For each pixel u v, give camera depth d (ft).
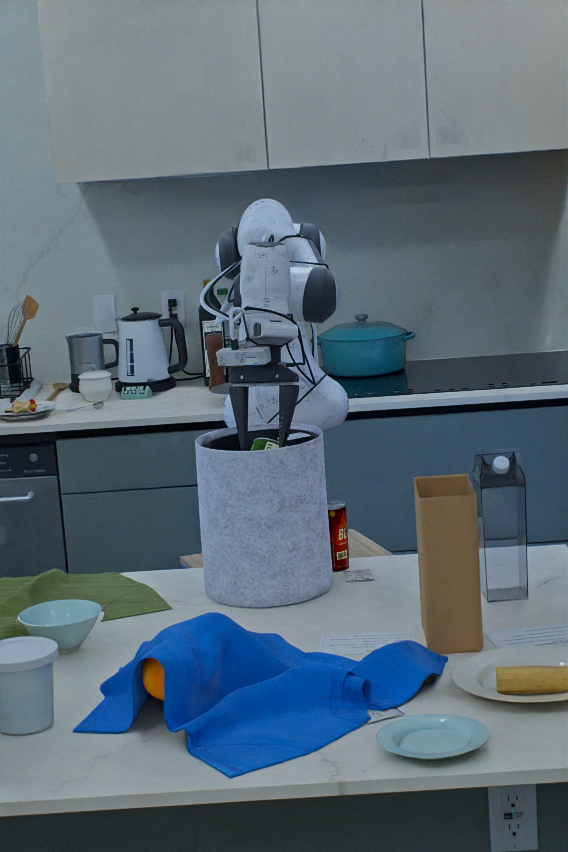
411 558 10.215
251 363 9.273
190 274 16.858
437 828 8.212
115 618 9.447
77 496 15.204
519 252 16.793
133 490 15.197
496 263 16.816
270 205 10.628
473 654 8.502
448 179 16.651
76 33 15.237
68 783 7.279
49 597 9.914
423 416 15.038
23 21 16.370
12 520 15.253
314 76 15.300
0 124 16.571
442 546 8.414
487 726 7.578
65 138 15.427
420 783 7.106
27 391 16.686
